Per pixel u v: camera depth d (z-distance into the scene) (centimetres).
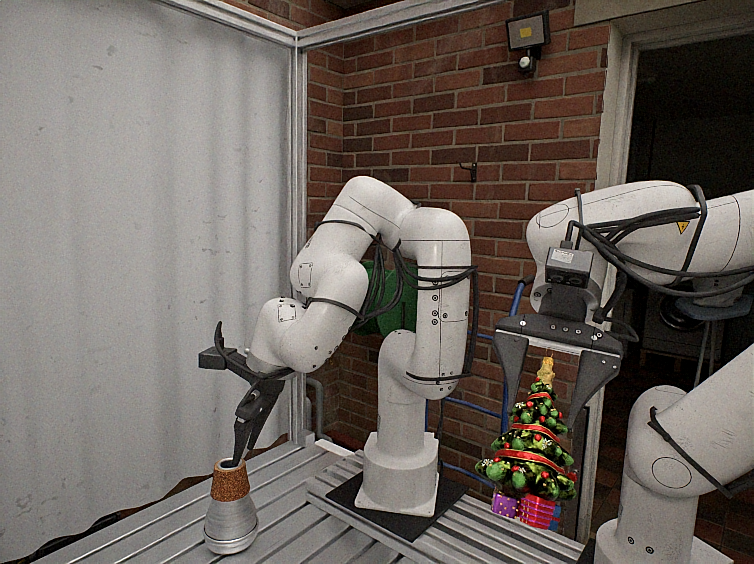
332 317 64.4
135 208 78.3
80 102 71.3
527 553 70.1
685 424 44.4
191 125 84.9
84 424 76.3
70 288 72.2
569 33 171.0
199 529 79.0
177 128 83.8
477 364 207.7
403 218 71.0
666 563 55.3
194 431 92.9
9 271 66.4
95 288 76.1
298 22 213.4
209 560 72.2
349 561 73.5
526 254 188.9
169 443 88.2
